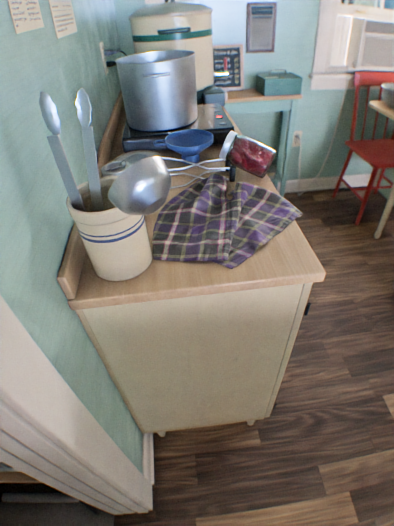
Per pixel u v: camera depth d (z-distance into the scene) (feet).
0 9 1.168
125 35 5.203
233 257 1.927
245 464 3.486
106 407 2.280
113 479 2.003
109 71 3.970
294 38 5.458
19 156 1.363
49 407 1.280
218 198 2.426
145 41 3.637
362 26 5.076
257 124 6.605
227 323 2.126
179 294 1.796
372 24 5.089
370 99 6.360
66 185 1.548
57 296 1.652
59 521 3.105
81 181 2.316
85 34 2.758
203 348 2.319
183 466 3.515
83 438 1.605
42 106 1.304
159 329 2.097
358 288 5.337
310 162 7.348
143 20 3.466
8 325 1.061
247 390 2.918
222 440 3.708
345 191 7.705
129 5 4.871
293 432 3.708
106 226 1.560
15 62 1.344
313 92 6.204
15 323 1.110
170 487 3.354
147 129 3.111
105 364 2.344
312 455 3.489
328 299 5.208
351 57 5.667
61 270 1.682
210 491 3.299
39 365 1.251
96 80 3.129
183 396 2.869
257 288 1.827
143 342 2.186
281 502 3.157
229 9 5.056
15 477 2.463
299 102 6.335
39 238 1.508
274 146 6.992
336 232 6.513
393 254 5.907
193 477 3.420
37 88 1.601
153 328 2.082
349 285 5.403
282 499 3.178
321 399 3.982
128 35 5.209
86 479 1.833
